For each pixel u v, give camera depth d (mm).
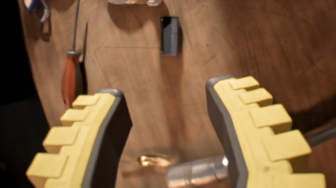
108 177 58
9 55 1554
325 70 155
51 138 60
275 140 52
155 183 212
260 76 175
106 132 69
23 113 1762
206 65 193
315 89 158
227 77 92
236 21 184
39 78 287
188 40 200
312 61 160
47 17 267
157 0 200
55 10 271
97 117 74
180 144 201
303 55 163
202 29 195
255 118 63
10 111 1887
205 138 192
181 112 201
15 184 2079
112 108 81
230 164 59
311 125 157
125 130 86
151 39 214
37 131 1673
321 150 152
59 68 267
